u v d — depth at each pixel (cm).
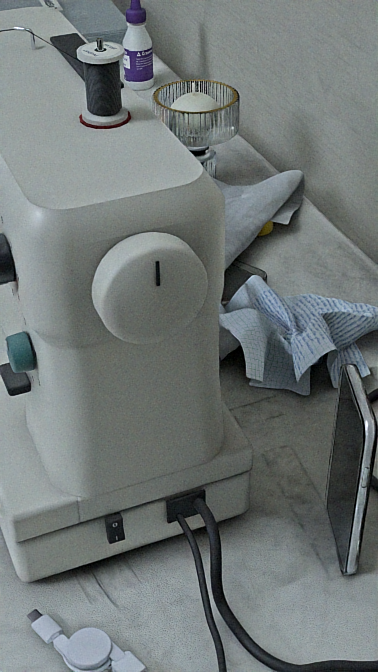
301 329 93.4
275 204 107.7
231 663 64.5
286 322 91.7
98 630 65.5
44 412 64.8
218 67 141.3
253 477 78.2
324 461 79.6
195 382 64.1
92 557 69.8
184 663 64.6
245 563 71.2
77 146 60.5
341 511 69.6
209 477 69.9
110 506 67.5
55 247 54.1
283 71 122.4
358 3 102.6
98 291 54.5
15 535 65.6
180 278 54.9
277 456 80.1
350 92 108.5
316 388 86.9
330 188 118.3
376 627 66.7
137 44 136.4
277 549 72.2
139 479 67.1
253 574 70.4
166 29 157.3
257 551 72.1
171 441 66.3
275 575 70.3
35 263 54.9
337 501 70.8
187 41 150.1
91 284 56.2
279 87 124.5
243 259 104.1
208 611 65.1
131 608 68.1
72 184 56.5
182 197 56.3
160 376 62.6
